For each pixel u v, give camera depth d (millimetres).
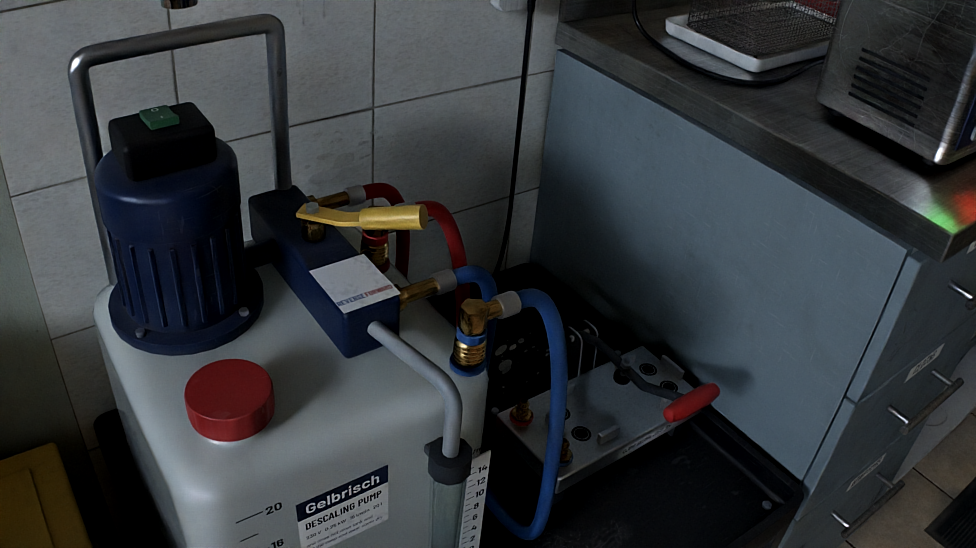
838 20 880
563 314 1276
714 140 965
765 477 1007
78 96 633
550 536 933
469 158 1177
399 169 1111
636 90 1057
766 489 1008
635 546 928
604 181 1155
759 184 927
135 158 598
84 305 924
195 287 661
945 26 774
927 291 843
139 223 610
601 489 997
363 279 697
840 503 1136
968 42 758
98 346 964
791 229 906
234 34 689
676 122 1008
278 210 776
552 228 1290
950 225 749
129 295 667
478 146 1175
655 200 1080
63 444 1010
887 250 807
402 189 1133
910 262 789
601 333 1214
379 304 675
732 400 1061
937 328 959
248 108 926
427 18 1008
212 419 577
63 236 864
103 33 779
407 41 1009
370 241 773
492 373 1156
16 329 889
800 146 861
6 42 722
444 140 1131
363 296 678
